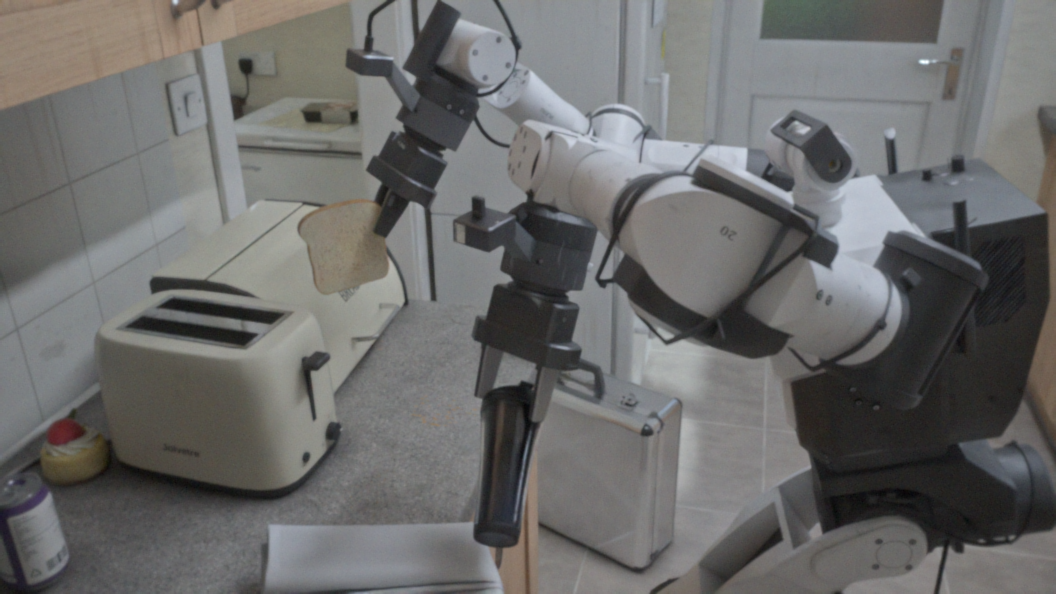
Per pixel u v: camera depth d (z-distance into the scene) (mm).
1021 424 2834
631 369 2672
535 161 828
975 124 2939
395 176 1124
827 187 974
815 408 1039
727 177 646
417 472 1131
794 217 643
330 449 1158
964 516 1128
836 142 947
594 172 772
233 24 1038
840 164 963
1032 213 925
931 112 3125
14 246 1155
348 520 1049
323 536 930
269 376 1025
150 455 1103
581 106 2368
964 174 1060
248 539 1021
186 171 1508
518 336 906
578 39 2297
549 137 824
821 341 713
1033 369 2771
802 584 1175
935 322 814
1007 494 1106
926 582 2213
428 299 2704
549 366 890
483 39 1074
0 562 926
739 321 659
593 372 2207
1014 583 2207
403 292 1556
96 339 1075
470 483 1109
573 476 2264
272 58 3365
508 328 915
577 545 2350
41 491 929
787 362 1000
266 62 3378
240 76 3439
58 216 1225
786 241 669
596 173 768
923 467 1102
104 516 1061
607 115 1260
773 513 1280
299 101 3279
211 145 1567
